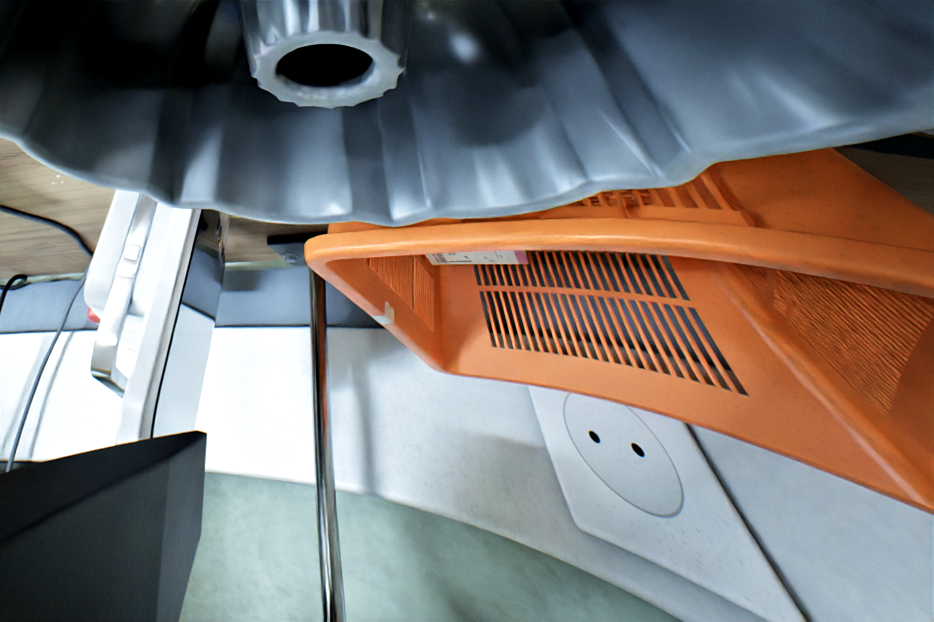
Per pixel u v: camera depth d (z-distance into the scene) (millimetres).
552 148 233
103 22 271
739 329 457
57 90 241
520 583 514
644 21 213
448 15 279
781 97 182
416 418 536
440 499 507
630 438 479
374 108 290
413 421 535
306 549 569
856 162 368
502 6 257
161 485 71
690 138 195
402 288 432
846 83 171
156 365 306
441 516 541
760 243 239
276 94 183
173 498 75
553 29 247
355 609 542
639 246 250
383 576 542
